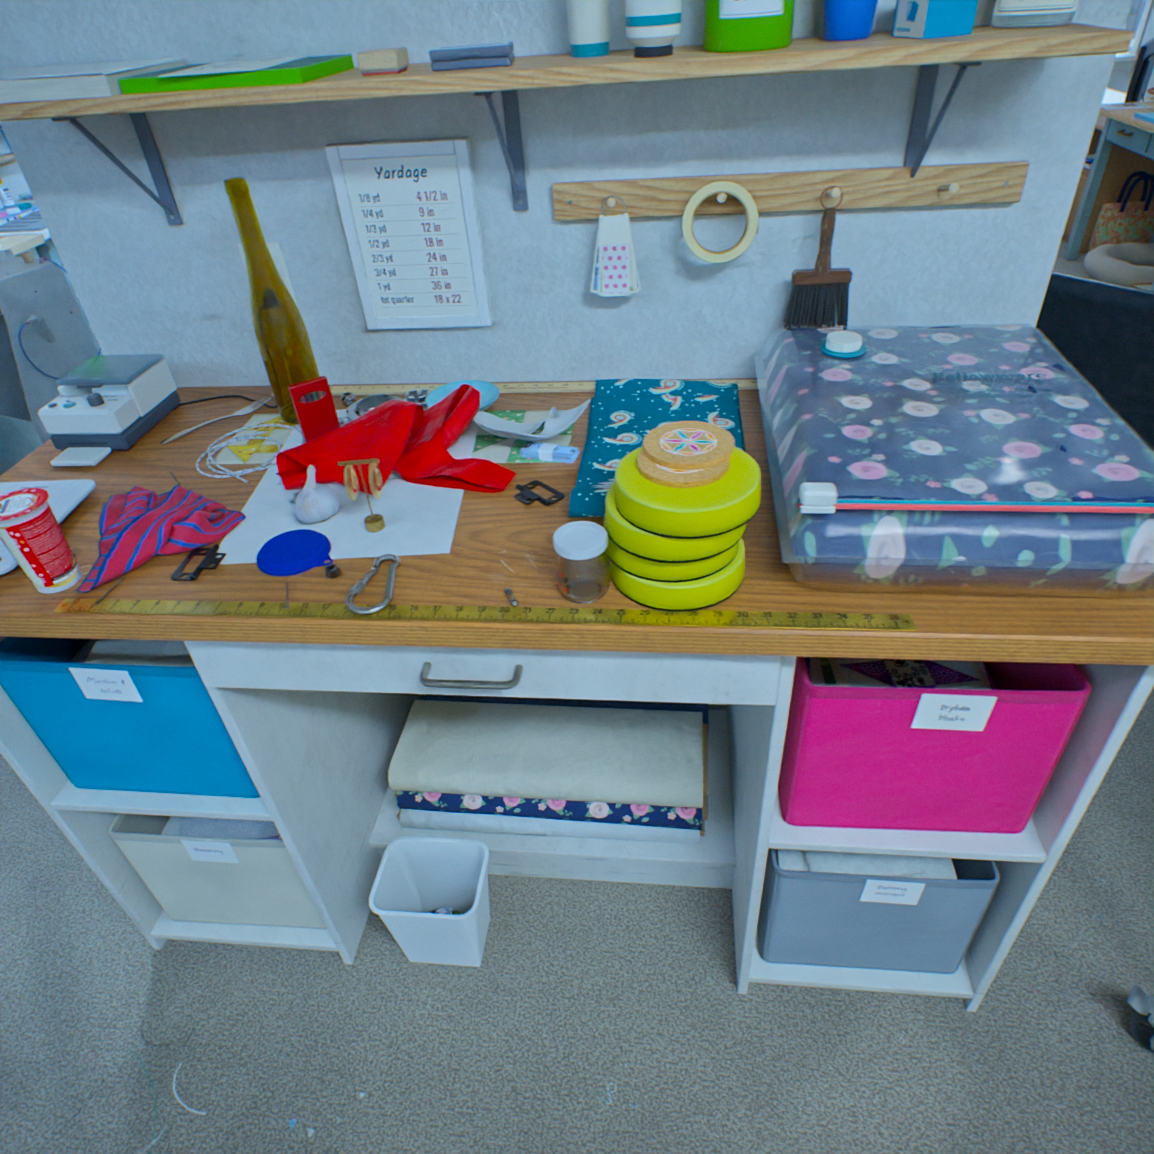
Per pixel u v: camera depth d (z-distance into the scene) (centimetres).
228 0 104.4
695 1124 123.1
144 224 123.8
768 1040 132.0
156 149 116.2
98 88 94.5
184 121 114.0
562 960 144.9
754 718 116.6
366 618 85.4
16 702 113.3
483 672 92.3
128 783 122.9
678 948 145.3
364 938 150.6
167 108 95.0
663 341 126.8
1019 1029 131.0
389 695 164.0
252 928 147.2
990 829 108.4
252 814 119.4
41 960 151.1
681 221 115.5
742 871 132.3
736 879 143.9
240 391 137.1
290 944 144.4
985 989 128.6
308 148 114.6
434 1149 122.6
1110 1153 116.9
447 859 143.7
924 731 97.8
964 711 94.6
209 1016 140.8
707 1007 136.8
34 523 87.6
